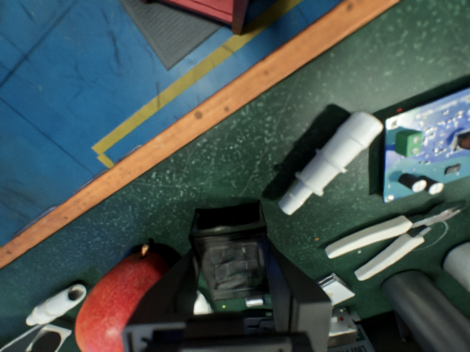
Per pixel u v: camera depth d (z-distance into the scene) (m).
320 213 0.164
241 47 0.719
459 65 0.108
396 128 0.116
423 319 0.187
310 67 0.104
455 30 0.099
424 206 0.167
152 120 0.842
